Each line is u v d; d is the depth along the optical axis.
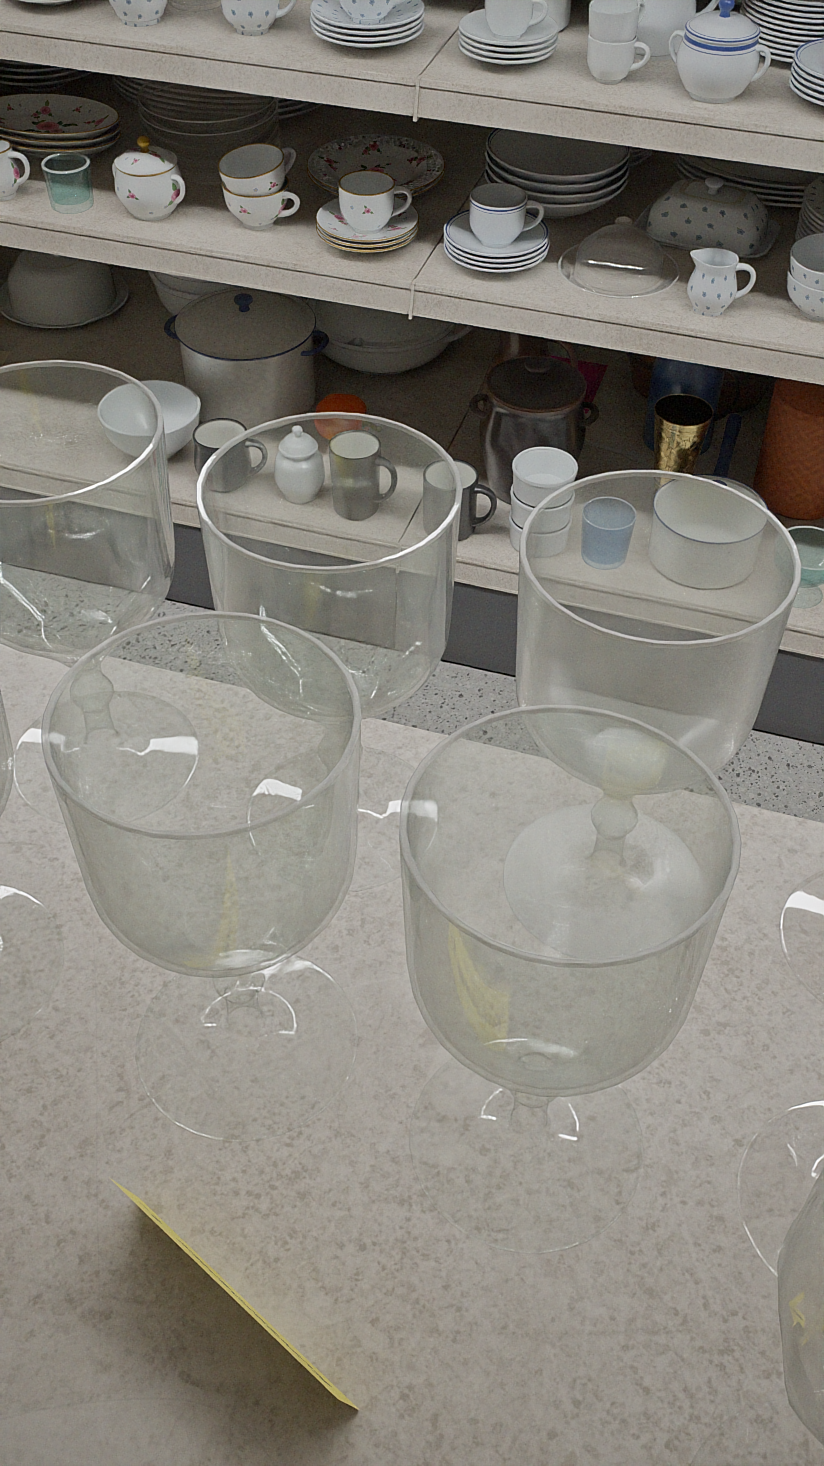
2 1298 0.396
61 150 2.044
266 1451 0.369
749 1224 0.414
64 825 0.519
